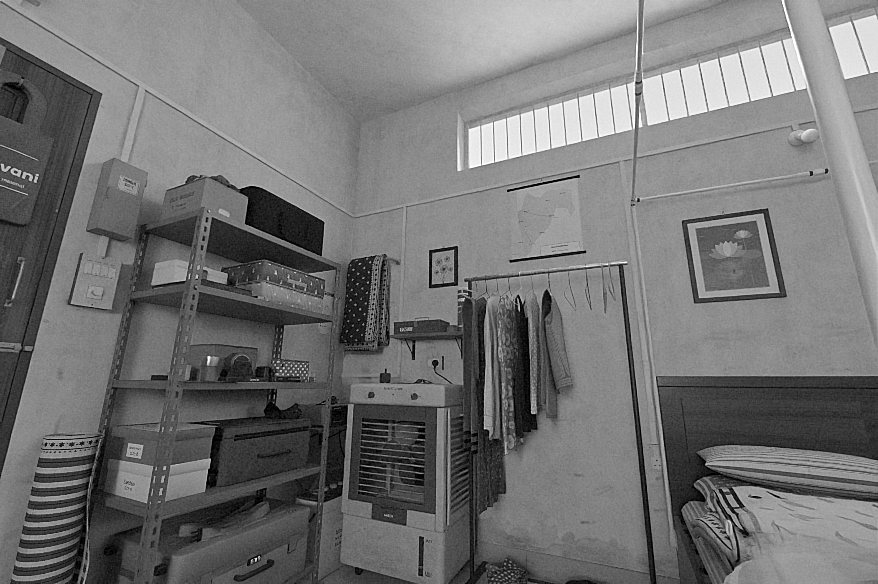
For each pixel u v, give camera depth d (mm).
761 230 1822
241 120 2147
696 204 1980
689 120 2087
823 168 1777
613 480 1866
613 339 2009
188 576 1258
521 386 1814
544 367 1837
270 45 2393
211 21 2028
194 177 1644
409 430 2052
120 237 1515
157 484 1203
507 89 2657
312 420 2190
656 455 1781
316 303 2004
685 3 2158
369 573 1923
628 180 2159
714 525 1066
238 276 1799
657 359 1900
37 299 1312
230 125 2079
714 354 1803
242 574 1430
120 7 1631
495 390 1865
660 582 1692
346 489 1948
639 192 2118
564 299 2166
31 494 1175
